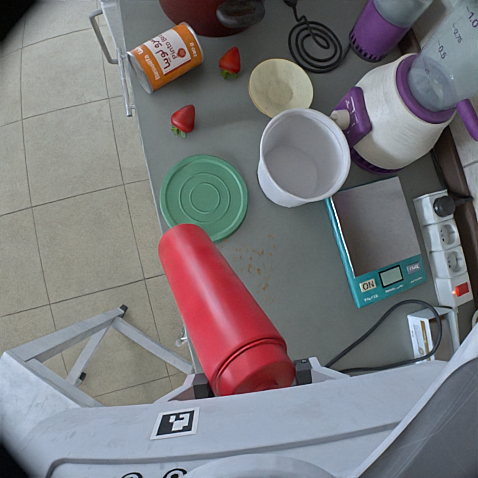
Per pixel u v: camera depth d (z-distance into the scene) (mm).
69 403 482
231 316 172
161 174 473
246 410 112
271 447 91
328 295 509
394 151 453
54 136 1268
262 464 67
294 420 102
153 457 89
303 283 502
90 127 1306
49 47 1294
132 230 1303
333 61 559
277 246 499
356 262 496
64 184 1260
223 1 426
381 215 514
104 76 1339
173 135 483
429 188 573
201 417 111
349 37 565
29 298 1185
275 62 513
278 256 498
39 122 1258
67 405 481
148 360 1263
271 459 69
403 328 532
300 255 506
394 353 524
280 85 524
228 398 123
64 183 1261
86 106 1310
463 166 546
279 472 65
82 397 517
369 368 505
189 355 1300
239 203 484
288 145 517
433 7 491
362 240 502
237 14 464
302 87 523
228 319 170
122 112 1342
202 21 466
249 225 493
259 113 516
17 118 1237
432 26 511
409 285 519
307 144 503
